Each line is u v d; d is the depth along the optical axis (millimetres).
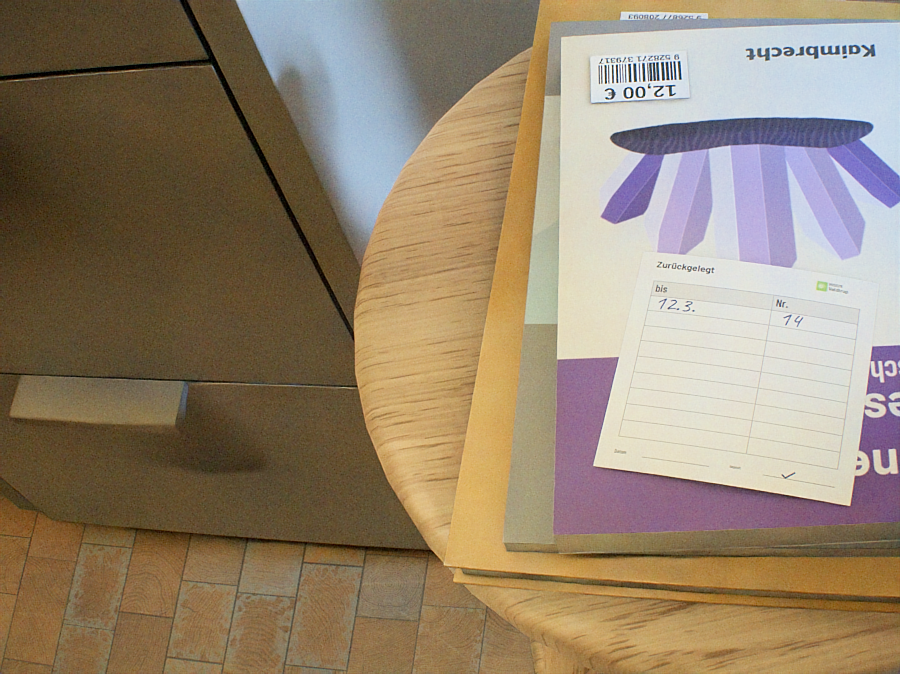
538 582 391
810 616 371
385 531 1018
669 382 372
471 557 383
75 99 555
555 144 445
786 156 406
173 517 1062
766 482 350
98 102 555
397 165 724
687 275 389
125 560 1115
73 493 1046
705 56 433
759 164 406
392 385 438
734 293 382
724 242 394
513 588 393
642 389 373
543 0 493
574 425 372
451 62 850
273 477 942
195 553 1106
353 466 901
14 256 692
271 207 617
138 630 1078
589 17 484
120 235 657
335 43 608
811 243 388
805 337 370
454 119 492
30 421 826
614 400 373
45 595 1111
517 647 1012
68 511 1093
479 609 1034
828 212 392
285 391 804
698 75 429
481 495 392
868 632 364
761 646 369
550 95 457
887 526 342
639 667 376
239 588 1082
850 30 428
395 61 714
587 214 408
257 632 1058
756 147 409
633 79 432
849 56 422
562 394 378
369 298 458
